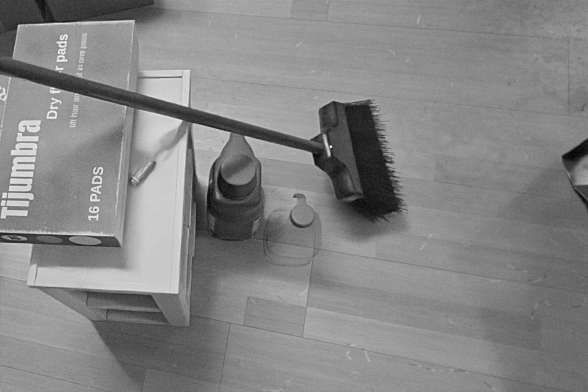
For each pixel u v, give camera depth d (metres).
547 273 1.039
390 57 1.231
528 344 1.007
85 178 0.738
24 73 0.621
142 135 0.818
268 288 1.118
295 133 1.213
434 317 1.049
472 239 1.081
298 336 1.080
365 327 1.064
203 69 1.303
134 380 1.107
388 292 1.077
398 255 1.095
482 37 1.209
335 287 1.097
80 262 0.772
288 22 1.304
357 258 1.107
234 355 1.089
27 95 0.795
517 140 1.126
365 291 1.085
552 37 1.182
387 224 1.118
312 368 1.057
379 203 1.051
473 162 1.127
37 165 0.756
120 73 0.780
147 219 0.775
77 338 1.153
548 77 1.156
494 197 1.099
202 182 1.215
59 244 0.777
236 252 1.153
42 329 1.172
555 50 1.171
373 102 1.153
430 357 1.028
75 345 1.150
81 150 0.752
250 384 1.067
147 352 1.120
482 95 1.168
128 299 0.937
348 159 1.017
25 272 1.220
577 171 1.079
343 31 1.272
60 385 1.129
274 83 1.260
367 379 1.035
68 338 1.157
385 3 1.276
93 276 0.762
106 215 0.716
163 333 1.126
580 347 0.992
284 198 1.172
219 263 1.152
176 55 1.328
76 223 0.720
